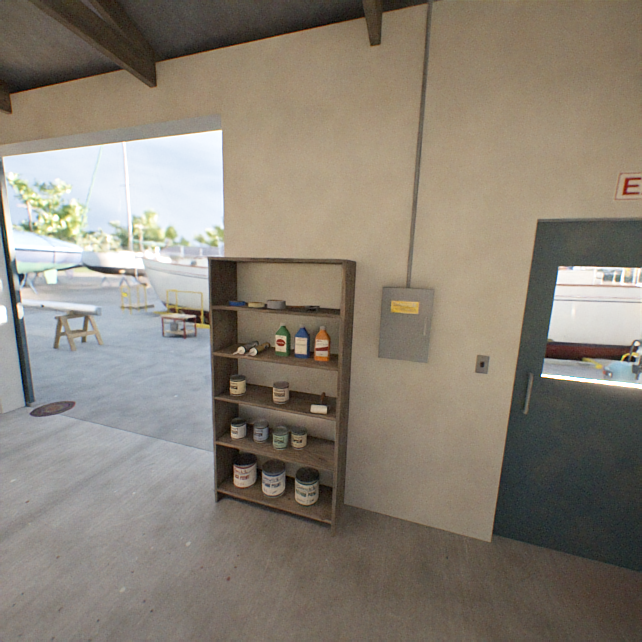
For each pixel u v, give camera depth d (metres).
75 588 1.569
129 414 3.417
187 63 2.064
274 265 2.091
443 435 1.913
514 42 1.515
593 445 1.724
